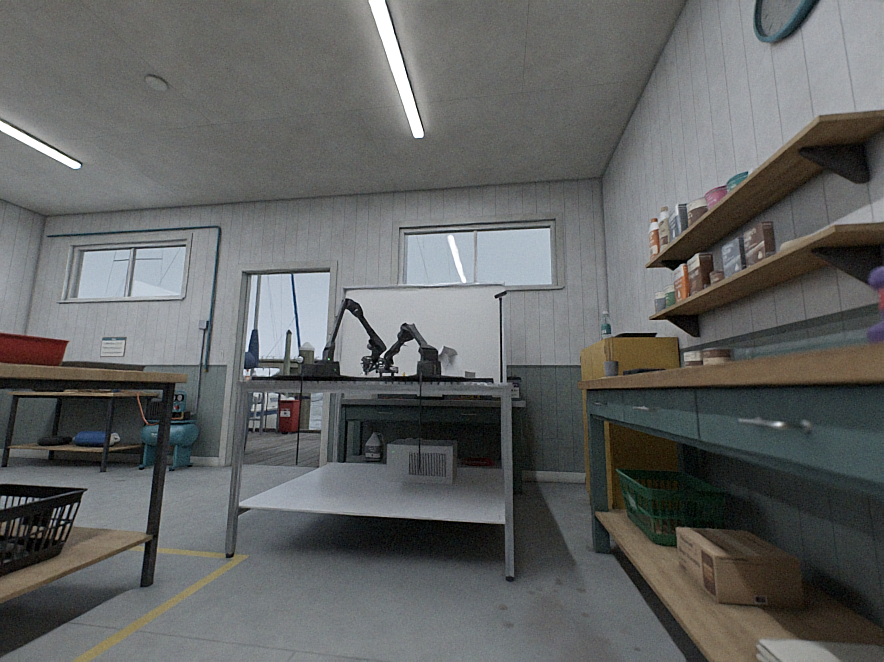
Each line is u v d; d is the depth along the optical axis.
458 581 1.608
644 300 2.685
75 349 4.385
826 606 1.087
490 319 3.032
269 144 3.300
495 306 3.041
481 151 3.362
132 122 3.046
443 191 3.980
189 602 1.427
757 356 1.481
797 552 1.324
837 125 0.998
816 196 1.229
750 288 1.455
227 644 1.196
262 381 1.894
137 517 2.353
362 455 3.619
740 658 0.869
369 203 4.089
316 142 3.266
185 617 1.334
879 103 1.024
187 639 1.217
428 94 2.723
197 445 3.983
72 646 1.178
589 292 3.606
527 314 3.664
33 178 3.884
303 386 1.870
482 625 1.308
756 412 0.705
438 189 3.992
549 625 1.312
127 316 4.343
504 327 2.991
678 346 2.184
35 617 1.323
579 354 3.538
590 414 2.005
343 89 2.686
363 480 2.410
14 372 1.092
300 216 4.193
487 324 3.030
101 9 2.137
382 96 2.746
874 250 1.021
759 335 1.505
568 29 2.223
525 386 3.569
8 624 1.283
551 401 3.515
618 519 1.813
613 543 2.033
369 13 2.142
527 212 3.811
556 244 3.711
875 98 1.035
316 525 2.250
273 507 1.840
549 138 3.180
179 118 2.994
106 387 1.387
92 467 3.796
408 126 3.055
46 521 1.412
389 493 2.114
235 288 4.173
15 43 2.355
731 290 1.486
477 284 3.069
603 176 3.686
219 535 2.080
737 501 1.655
